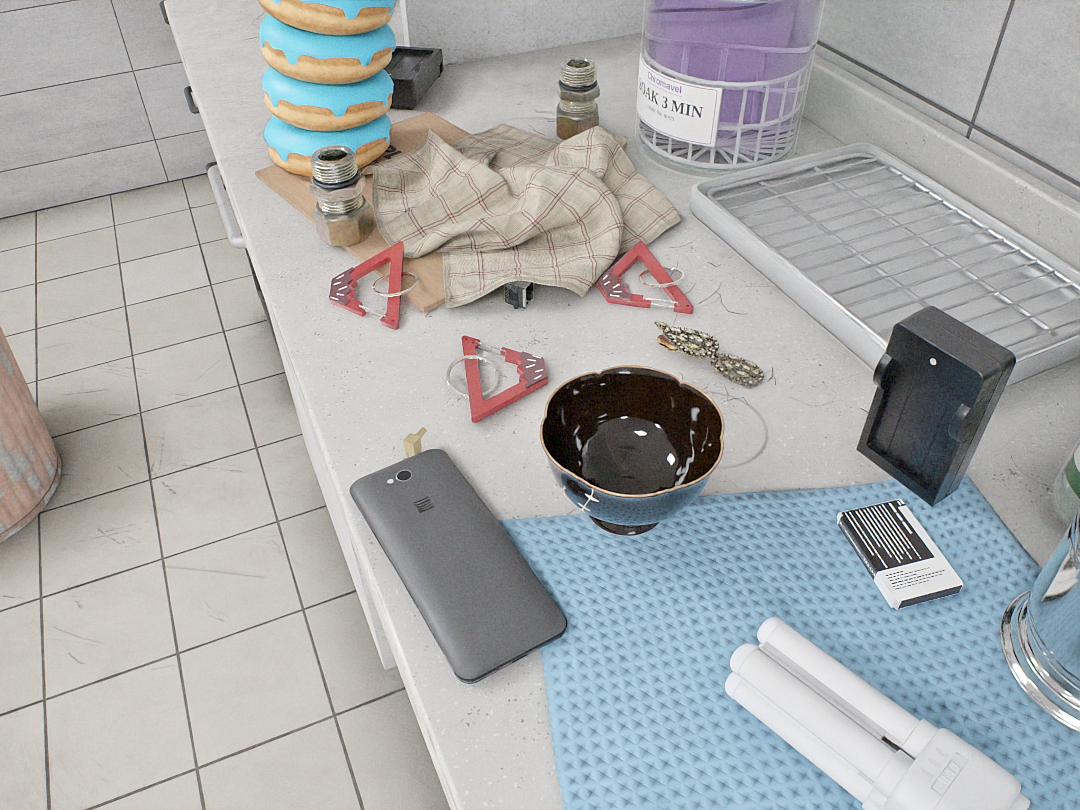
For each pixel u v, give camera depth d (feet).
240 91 2.608
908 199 2.066
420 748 4.034
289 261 1.908
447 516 1.310
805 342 1.682
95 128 7.541
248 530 5.009
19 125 7.258
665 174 2.188
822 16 2.322
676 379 1.321
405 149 2.268
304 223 2.027
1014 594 1.234
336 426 1.519
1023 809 0.903
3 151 7.332
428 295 1.780
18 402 4.812
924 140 2.044
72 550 4.903
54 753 4.007
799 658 1.062
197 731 4.095
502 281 1.735
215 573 4.783
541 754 1.078
